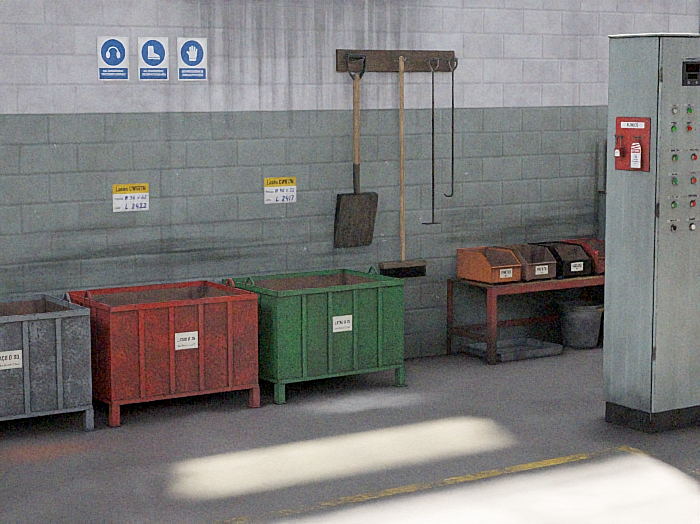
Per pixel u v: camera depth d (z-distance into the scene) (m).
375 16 8.138
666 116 6.484
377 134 8.225
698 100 6.582
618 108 6.684
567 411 7.131
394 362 7.688
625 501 5.607
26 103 7.091
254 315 7.183
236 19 7.667
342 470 6.059
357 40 8.087
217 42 7.620
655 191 6.524
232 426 6.836
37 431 6.750
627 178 6.665
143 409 7.196
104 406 7.265
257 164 7.823
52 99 7.161
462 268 8.505
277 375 7.307
